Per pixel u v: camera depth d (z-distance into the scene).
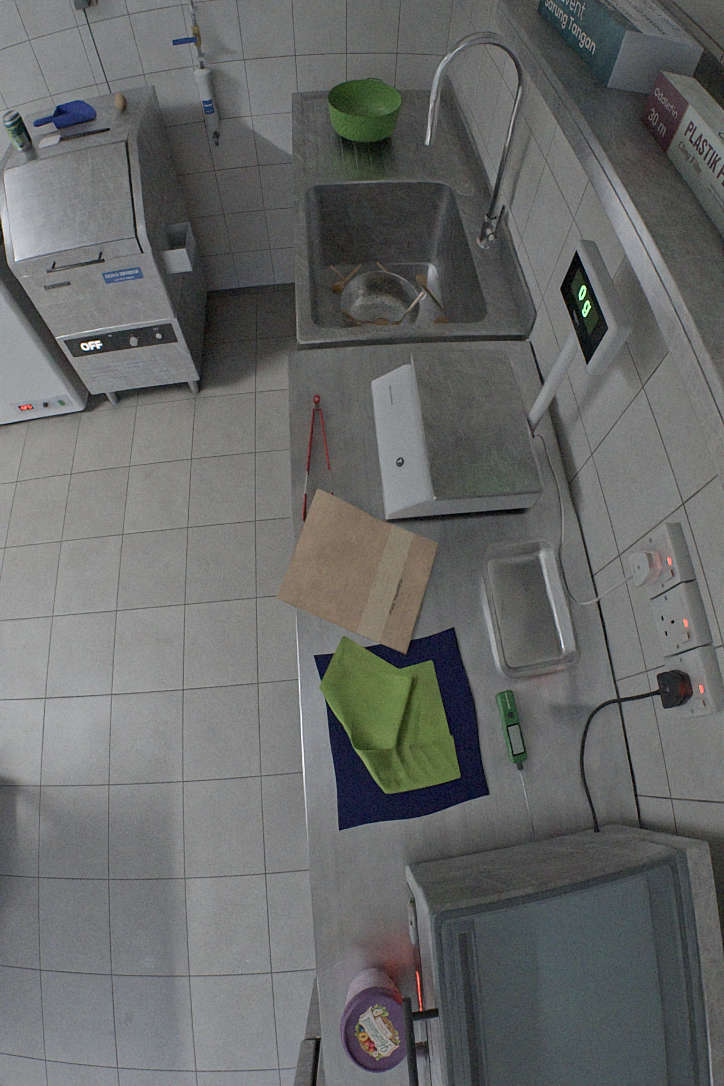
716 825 0.601
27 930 1.403
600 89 0.436
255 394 2.144
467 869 0.668
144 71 1.411
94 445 2.038
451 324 1.148
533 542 0.925
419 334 1.131
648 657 0.774
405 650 0.874
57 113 1.284
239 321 2.289
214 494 1.973
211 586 1.844
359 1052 0.579
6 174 1.235
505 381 0.964
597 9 0.410
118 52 1.332
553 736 0.839
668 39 0.388
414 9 1.348
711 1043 0.453
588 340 0.686
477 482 0.883
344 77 1.546
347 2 1.316
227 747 1.653
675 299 0.331
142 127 1.306
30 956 1.374
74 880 1.475
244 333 2.263
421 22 1.388
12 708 1.655
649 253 0.352
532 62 0.482
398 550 0.943
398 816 0.786
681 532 0.668
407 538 0.952
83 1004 1.339
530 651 0.888
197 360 1.983
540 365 1.113
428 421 0.924
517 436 0.920
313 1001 1.173
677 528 0.670
